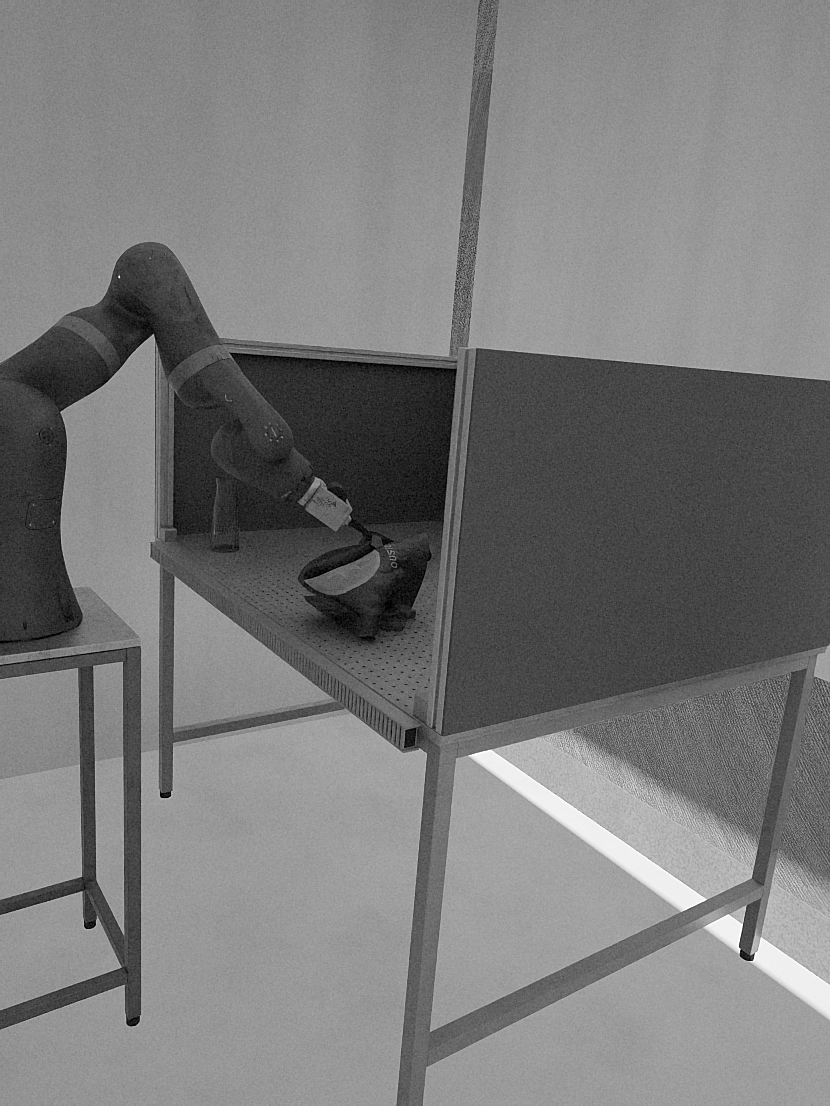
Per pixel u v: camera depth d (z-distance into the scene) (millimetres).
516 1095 1603
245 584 1970
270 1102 1548
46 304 2344
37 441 1398
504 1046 1717
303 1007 1779
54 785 2577
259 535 2499
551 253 2613
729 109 2050
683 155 2172
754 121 1995
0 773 2584
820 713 1946
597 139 2421
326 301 2796
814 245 1888
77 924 1977
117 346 1557
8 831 2322
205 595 1981
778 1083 1678
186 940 1951
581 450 1267
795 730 1880
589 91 2436
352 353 2558
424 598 1968
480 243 2911
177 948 1923
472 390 1131
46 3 2177
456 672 1230
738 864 2164
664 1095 1629
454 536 1188
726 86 2053
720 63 2063
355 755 2920
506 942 2028
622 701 1481
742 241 2042
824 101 1848
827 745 1936
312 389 2553
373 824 2497
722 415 1440
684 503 1438
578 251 2514
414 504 2872
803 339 1924
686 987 1924
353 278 2829
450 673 1224
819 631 1803
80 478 2504
